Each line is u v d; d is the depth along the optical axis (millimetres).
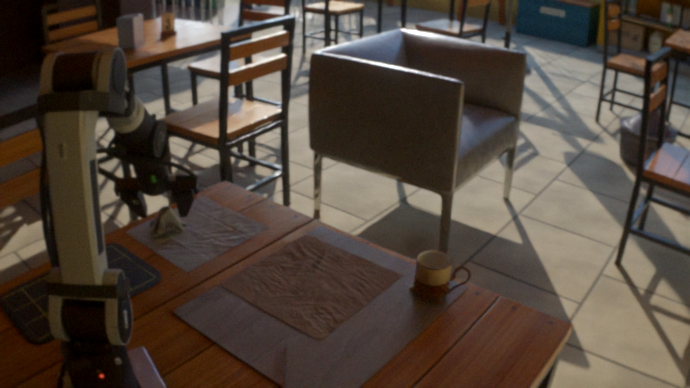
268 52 5439
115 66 625
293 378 765
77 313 627
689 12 5388
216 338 832
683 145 3602
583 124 3866
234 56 2145
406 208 2740
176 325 858
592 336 1905
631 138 3174
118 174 3020
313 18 7072
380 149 2336
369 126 2326
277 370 778
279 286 953
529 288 2175
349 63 2288
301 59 5196
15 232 2443
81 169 595
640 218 2672
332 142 2472
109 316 627
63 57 617
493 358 806
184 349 810
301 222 1149
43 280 933
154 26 3006
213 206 1198
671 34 5804
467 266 2314
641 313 2006
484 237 2514
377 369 784
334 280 971
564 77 4971
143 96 4248
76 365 634
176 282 958
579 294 2131
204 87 4428
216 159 3206
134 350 783
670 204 2414
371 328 864
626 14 5971
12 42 5015
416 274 923
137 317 870
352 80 2299
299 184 2946
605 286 2173
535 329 861
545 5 6347
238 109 2574
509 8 4904
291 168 3114
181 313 880
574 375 1736
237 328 855
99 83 607
